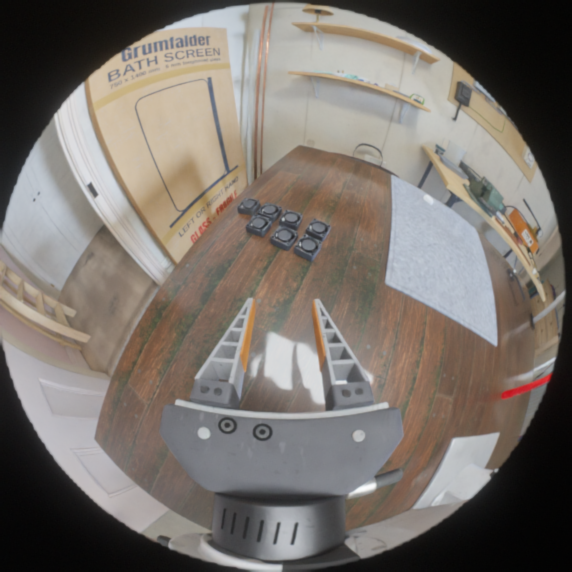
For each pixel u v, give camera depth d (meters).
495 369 0.181
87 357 0.821
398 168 0.941
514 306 0.249
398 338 0.233
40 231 0.572
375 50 0.257
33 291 0.434
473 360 0.202
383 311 0.252
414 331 0.236
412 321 0.244
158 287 1.108
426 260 0.295
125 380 0.191
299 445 0.057
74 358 0.678
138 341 0.221
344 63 0.447
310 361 0.221
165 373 0.205
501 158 0.293
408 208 0.368
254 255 0.291
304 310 0.252
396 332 0.237
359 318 0.247
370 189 0.395
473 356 0.206
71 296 1.039
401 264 0.287
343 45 0.308
